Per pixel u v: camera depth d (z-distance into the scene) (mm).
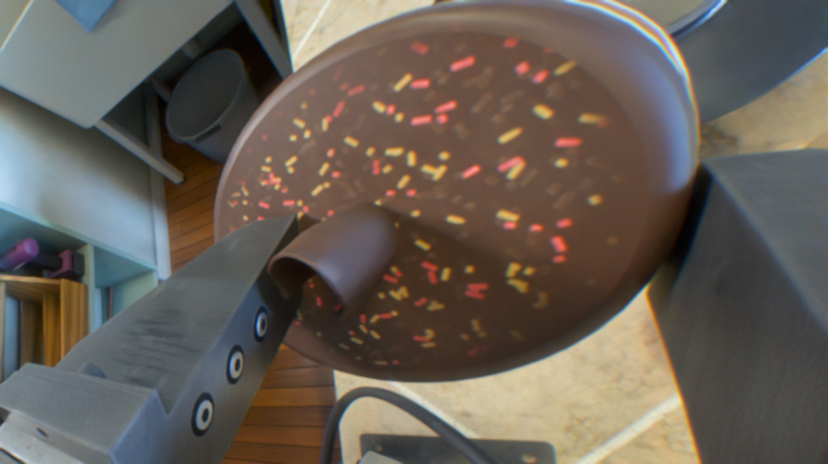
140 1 693
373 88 63
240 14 1197
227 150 1141
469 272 65
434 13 53
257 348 76
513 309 62
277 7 942
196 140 1062
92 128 1206
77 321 857
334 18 277
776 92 122
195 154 1337
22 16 714
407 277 74
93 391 57
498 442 187
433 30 53
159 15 723
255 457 1059
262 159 87
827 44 94
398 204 69
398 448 223
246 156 89
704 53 117
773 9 102
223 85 1138
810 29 97
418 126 61
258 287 73
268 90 1129
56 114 1096
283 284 78
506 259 59
